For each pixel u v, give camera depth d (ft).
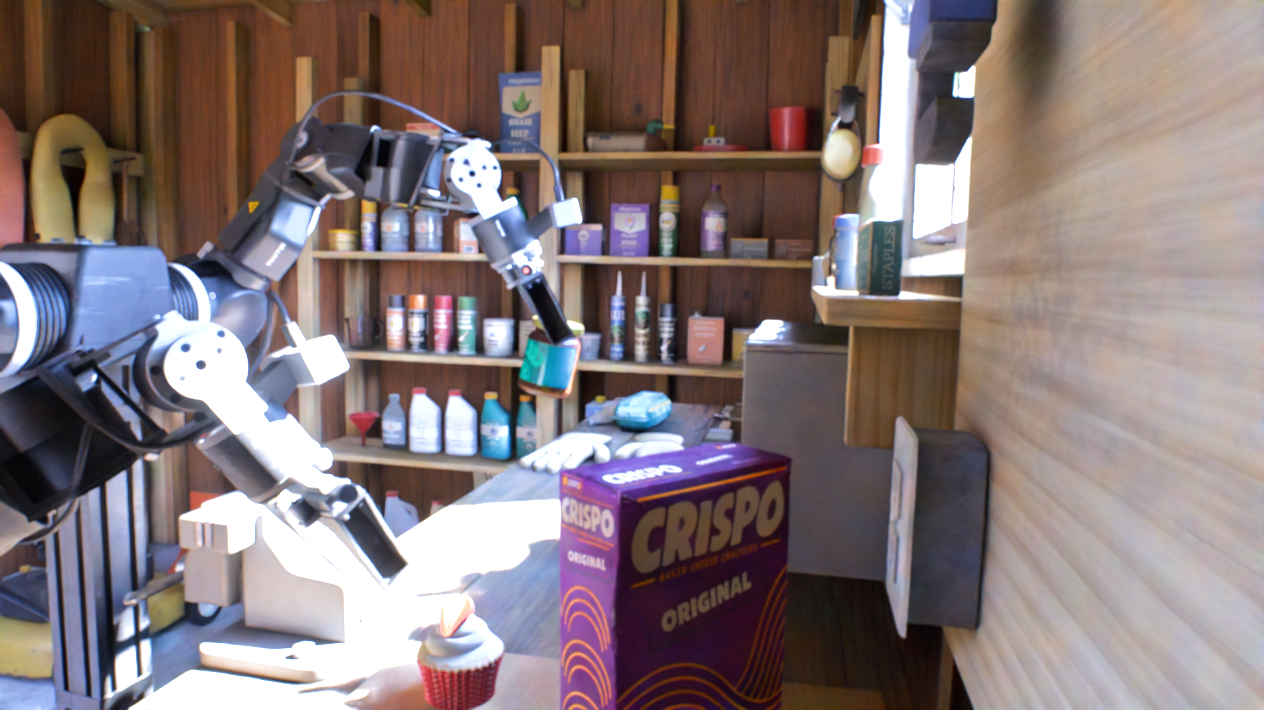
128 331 2.385
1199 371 0.670
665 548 1.553
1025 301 1.219
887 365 1.826
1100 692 0.847
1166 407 0.729
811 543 2.291
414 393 9.226
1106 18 0.915
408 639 2.355
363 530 1.720
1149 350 0.771
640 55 9.255
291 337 1.730
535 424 8.892
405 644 2.278
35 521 1.554
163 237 10.529
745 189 9.135
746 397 2.295
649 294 9.475
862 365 1.837
